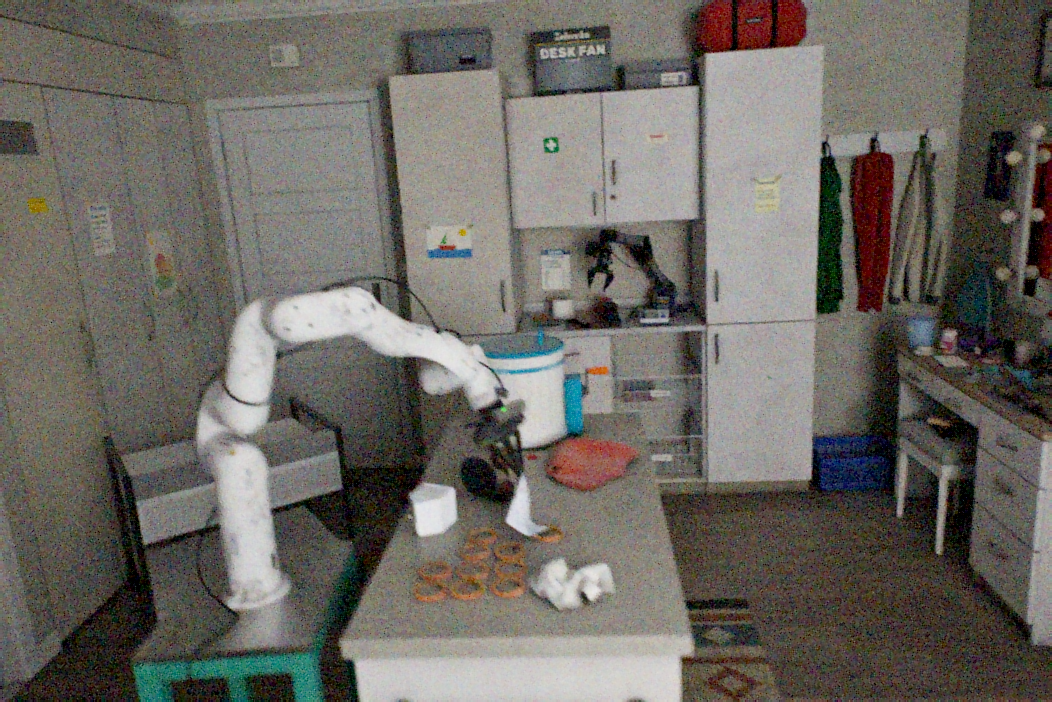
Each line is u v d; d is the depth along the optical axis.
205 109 4.252
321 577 1.623
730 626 2.937
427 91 3.643
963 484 3.862
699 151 3.760
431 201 3.761
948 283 4.205
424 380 1.688
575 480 1.998
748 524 3.722
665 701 1.411
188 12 4.126
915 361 3.533
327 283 4.436
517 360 2.197
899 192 4.112
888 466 3.989
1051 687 2.542
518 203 3.876
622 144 3.777
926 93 3.992
